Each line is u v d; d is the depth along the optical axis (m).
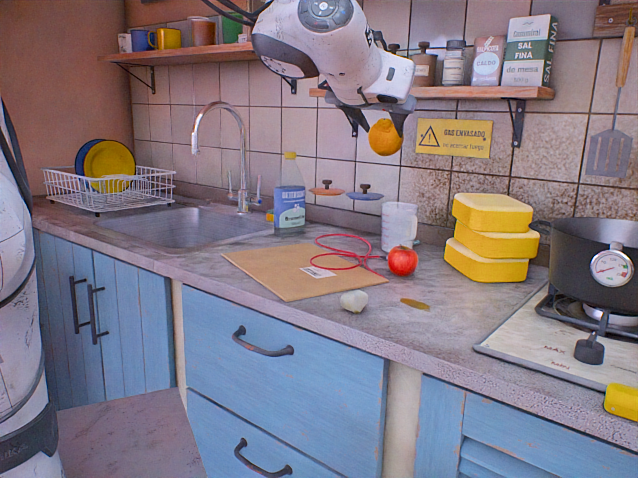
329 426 0.872
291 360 0.903
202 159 1.869
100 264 1.296
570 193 1.096
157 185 2.068
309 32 0.618
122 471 0.598
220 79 1.729
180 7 1.805
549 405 0.611
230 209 1.697
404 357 0.733
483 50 1.094
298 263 1.102
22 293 0.415
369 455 0.825
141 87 2.030
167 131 1.973
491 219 0.994
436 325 0.807
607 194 1.051
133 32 1.743
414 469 0.771
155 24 1.907
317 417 0.887
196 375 1.107
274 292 0.926
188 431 0.676
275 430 0.968
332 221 1.518
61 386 1.613
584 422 0.588
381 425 0.806
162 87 1.943
